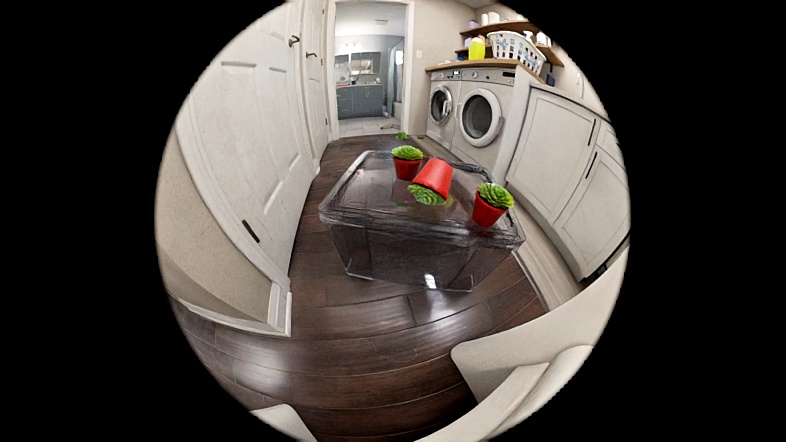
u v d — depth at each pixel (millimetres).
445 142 1612
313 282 537
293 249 639
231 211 253
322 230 734
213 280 161
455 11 661
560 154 501
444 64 1036
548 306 409
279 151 549
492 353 195
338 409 207
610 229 214
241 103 233
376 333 423
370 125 2530
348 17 1135
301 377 268
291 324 402
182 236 95
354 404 231
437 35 1021
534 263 592
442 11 693
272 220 486
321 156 1380
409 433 148
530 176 781
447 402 232
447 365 335
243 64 156
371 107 3183
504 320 421
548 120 500
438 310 482
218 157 198
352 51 2337
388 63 2765
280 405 140
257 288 319
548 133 539
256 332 335
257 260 340
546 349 84
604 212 256
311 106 975
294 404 178
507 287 521
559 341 71
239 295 234
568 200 506
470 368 253
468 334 407
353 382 292
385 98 3487
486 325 420
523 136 740
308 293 501
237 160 279
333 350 365
